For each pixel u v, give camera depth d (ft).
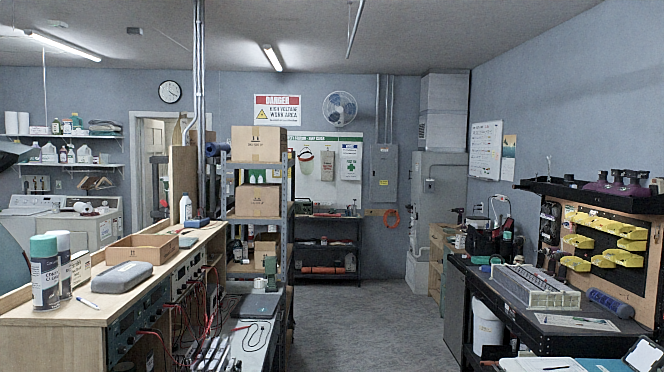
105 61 17.297
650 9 7.872
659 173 7.589
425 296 17.680
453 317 12.465
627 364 6.978
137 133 19.242
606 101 9.046
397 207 19.583
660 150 7.577
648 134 7.863
